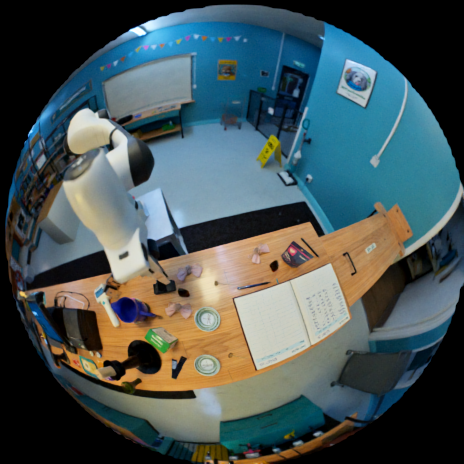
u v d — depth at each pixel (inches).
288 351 17.55
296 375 40.05
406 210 27.57
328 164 60.63
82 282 18.59
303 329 19.35
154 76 61.77
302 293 22.22
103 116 9.43
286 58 65.63
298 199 83.75
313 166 71.30
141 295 20.19
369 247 28.39
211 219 71.90
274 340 18.46
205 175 86.69
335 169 57.57
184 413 26.50
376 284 60.84
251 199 79.97
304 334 18.90
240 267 24.19
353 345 44.76
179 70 66.23
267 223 73.33
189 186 81.41
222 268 23.87
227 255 24.99
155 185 80.68
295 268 24.77
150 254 10.36
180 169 88.57
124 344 15.44
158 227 32.11
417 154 14.59
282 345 18.06
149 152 8.84
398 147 22.03
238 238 68.18
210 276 23.08
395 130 19.37
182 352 16.85
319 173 68.90
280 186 87.43
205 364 16.08
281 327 19.49
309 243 27.37
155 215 33.58
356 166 45.42
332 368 39.92
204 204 75.89
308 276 23.67
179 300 20.76
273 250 26.08
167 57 46.97
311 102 50.45
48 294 13.14
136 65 39.41
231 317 20.33
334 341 47.07
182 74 71.46
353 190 51.44
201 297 21.38
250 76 87.99
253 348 17.76
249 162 96.62
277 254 25.78
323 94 40.71
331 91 35.56
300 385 37.09
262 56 65.02
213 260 24.37
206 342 18.12
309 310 20.85
